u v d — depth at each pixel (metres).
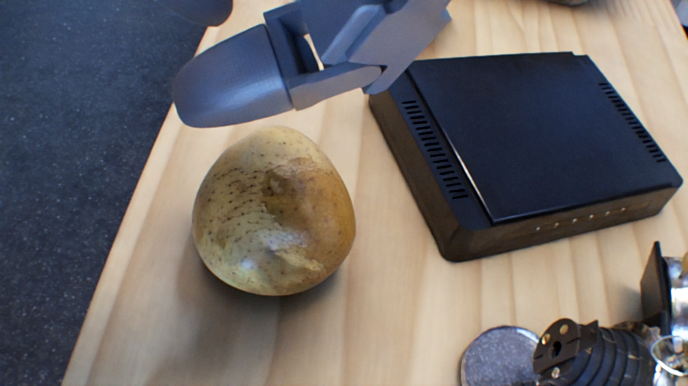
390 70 0.172
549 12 0.522
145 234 0.310
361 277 0.319
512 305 0.324
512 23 0.497
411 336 0.302
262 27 0.167
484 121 0.359
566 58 0.419
